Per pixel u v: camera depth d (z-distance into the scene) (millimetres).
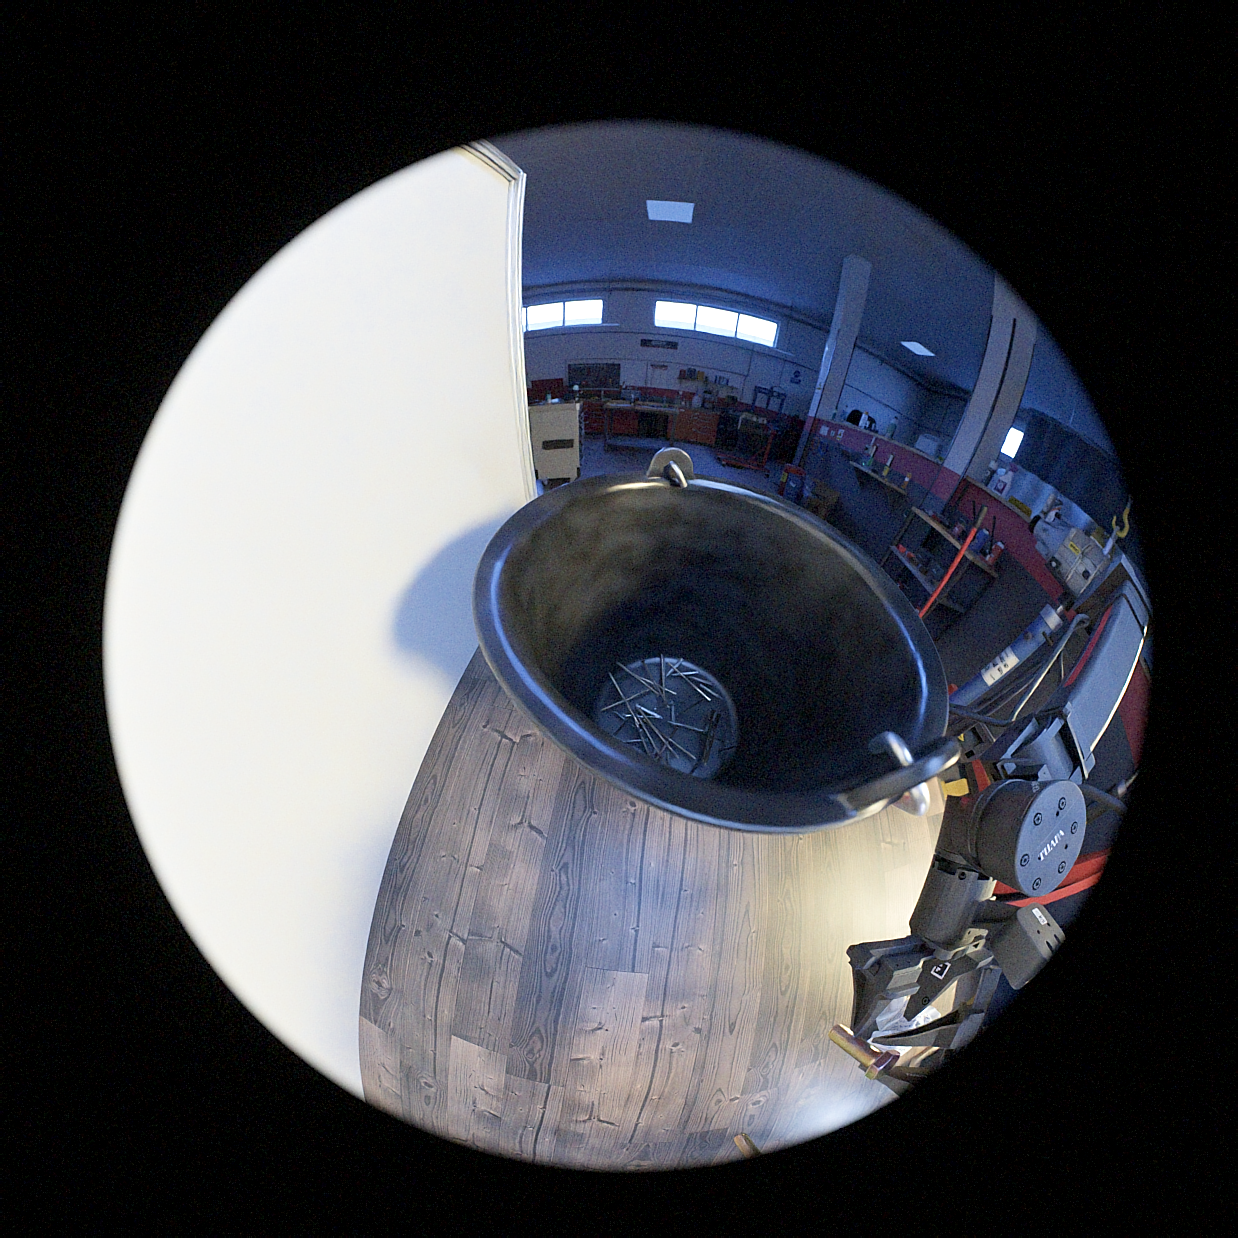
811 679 232
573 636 268
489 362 246
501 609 115
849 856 231
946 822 94
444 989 118
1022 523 521
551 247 1574
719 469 3990
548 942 180
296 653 124
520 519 168
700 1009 131
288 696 116
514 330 243
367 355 96
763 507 242
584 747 73
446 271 96
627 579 307
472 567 369
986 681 647
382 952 123
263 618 93
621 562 288
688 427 5267
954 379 1786
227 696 64
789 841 254
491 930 178
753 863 241
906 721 91
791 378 4184
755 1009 123
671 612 360
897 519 1652
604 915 205
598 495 224
